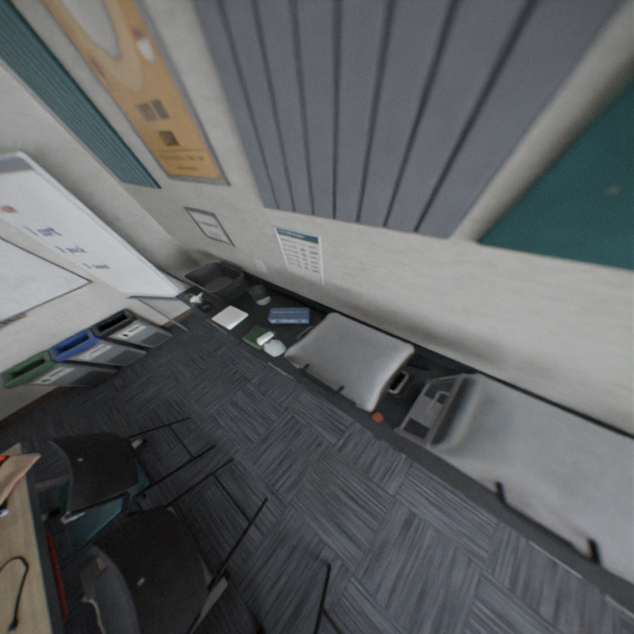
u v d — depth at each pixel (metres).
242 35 0.283
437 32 0.196
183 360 1.908
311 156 0.376
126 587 0.505
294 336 0.992
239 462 1.304
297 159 0.398
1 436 1.608
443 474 0.586
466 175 0.274
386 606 0.881
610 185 0.215
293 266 0.839
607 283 0.298
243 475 1.255
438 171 0.288
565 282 0.327
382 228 0.438
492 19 0.176
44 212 0.875
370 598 0.899
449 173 0.283
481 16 0.178
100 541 0.587
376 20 0.210
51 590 0.600
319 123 0.322
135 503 1.218
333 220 0.498
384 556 0.975
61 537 1.157
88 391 1.798
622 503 0.311
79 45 0.477
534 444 0.371
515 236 0.301
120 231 1.407
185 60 0.371
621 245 0.248
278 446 1.339
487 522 1.010
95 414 1.642
